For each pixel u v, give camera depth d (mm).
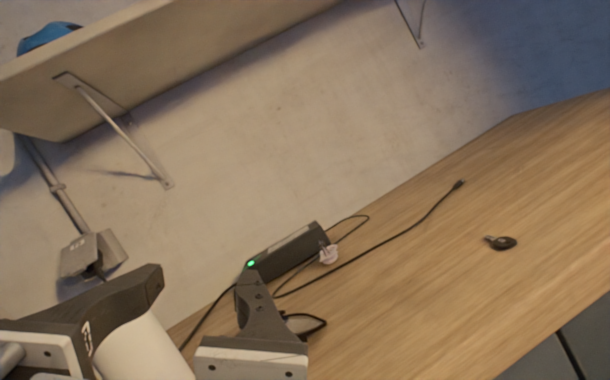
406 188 747
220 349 117
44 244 690
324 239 630
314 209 791
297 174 782
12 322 126
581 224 295
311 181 788
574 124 546
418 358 251
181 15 495
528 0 884
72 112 589
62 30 482
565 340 274
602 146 416
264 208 769
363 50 805
